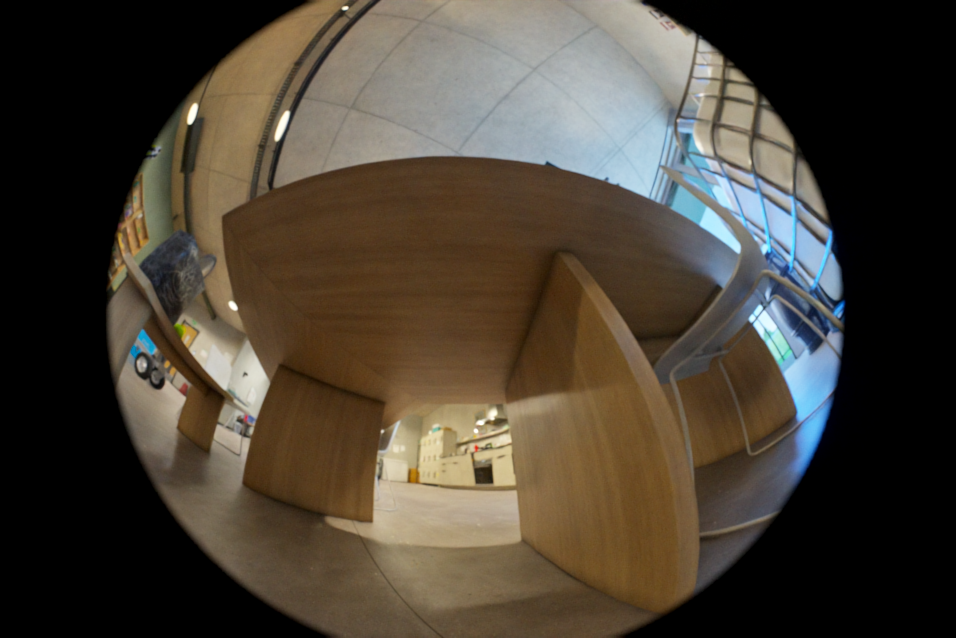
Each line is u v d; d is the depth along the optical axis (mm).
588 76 989
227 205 1531
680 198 1988
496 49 855
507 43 771
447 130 1677
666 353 342
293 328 593
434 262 457
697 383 591
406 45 718
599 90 1115
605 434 238
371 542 328
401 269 464
